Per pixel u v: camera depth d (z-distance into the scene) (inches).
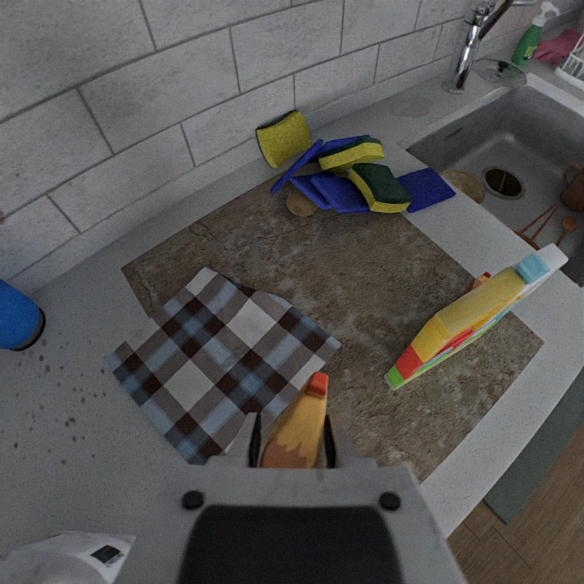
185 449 13.79
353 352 15.92
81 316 17.00
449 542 37.83
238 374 15.42
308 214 19.24
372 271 18.05
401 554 2.62
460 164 33.31
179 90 15.54
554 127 30.88
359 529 2.22
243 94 18.15
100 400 14.84
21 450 13.58
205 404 14.75
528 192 31.79
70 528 12.09
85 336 16.44
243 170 22.05
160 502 3.17
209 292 17.49
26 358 15.81
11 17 9.35
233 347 16.07
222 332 16.44
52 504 12.52
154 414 14.52
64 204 15.73
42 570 9.11
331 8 17.12
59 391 15.00
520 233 26.32
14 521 12.10
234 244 19.03
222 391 15.04
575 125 29.09
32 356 15.87
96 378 15.36
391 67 24.11
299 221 19.75
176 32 13.32
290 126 20.71
